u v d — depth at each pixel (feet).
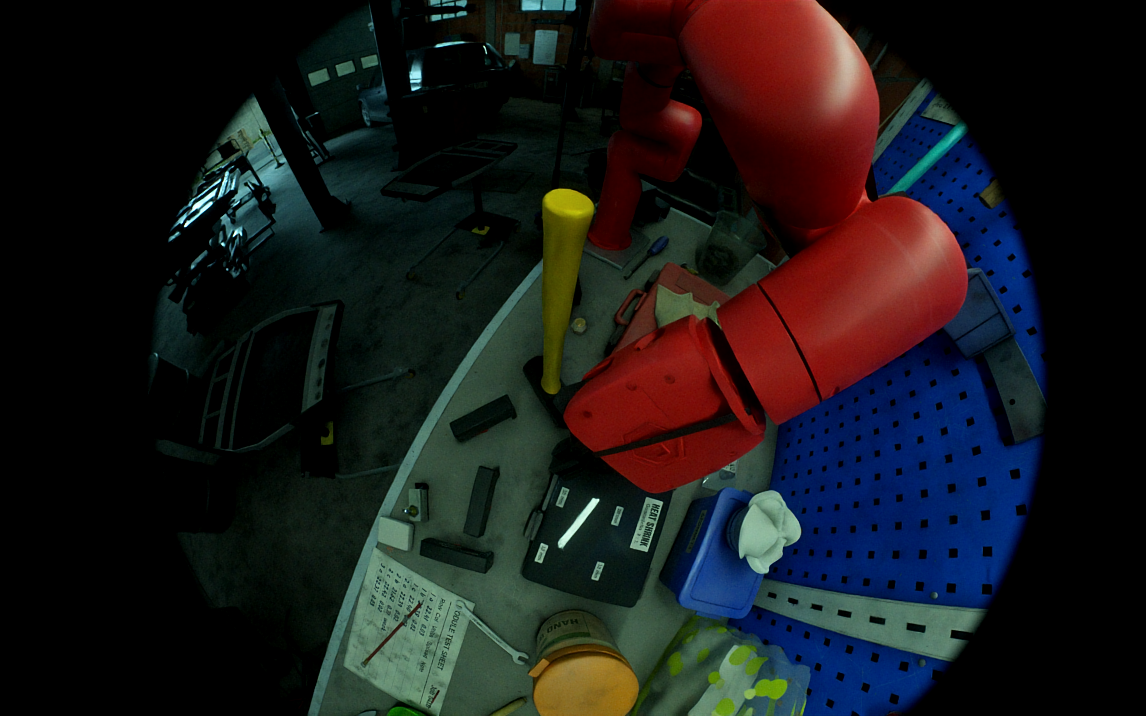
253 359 1.680
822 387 0.328
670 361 0.432
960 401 0.494
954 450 0.474
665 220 2.695
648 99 0.959
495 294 5.409
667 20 0.341
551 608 1.178
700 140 8.084
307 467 2.933
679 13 0.289
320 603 2.321
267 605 1.824
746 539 0.937
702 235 2.718
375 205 6.253
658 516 1.322
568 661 0.673
